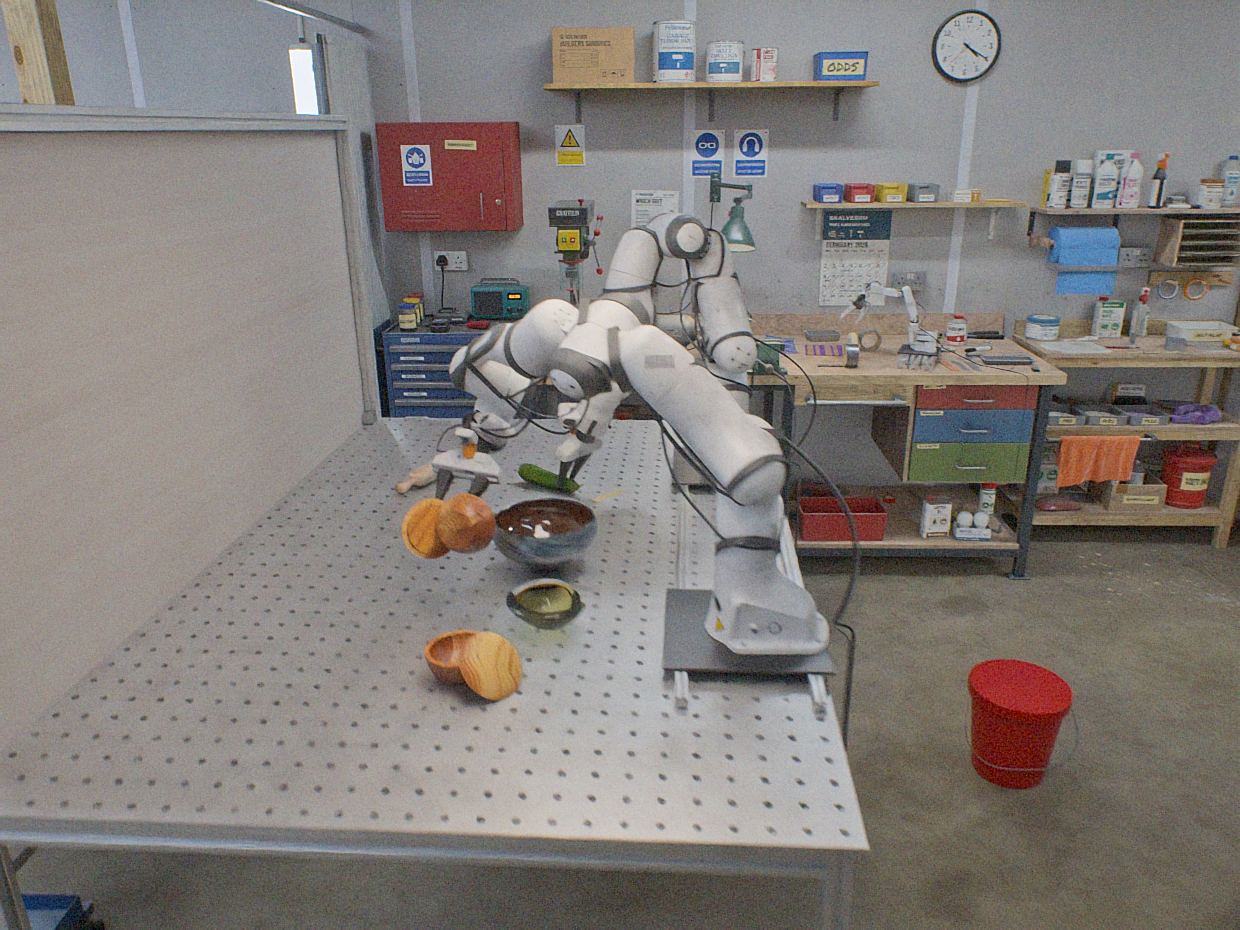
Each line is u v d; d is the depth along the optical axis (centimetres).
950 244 415.6
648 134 403.8
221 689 158.9
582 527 208.0
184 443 194.7
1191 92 391.6
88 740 145.8
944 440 371.3
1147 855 243.2
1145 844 246.9
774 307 427.5
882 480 454.5
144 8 392.9
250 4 391.1
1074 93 393.1
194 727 148.8
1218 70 388.4
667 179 409.9
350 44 376.3
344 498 241.1
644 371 151.9
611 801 131.6
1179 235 395.5
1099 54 387.7
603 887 234.3
